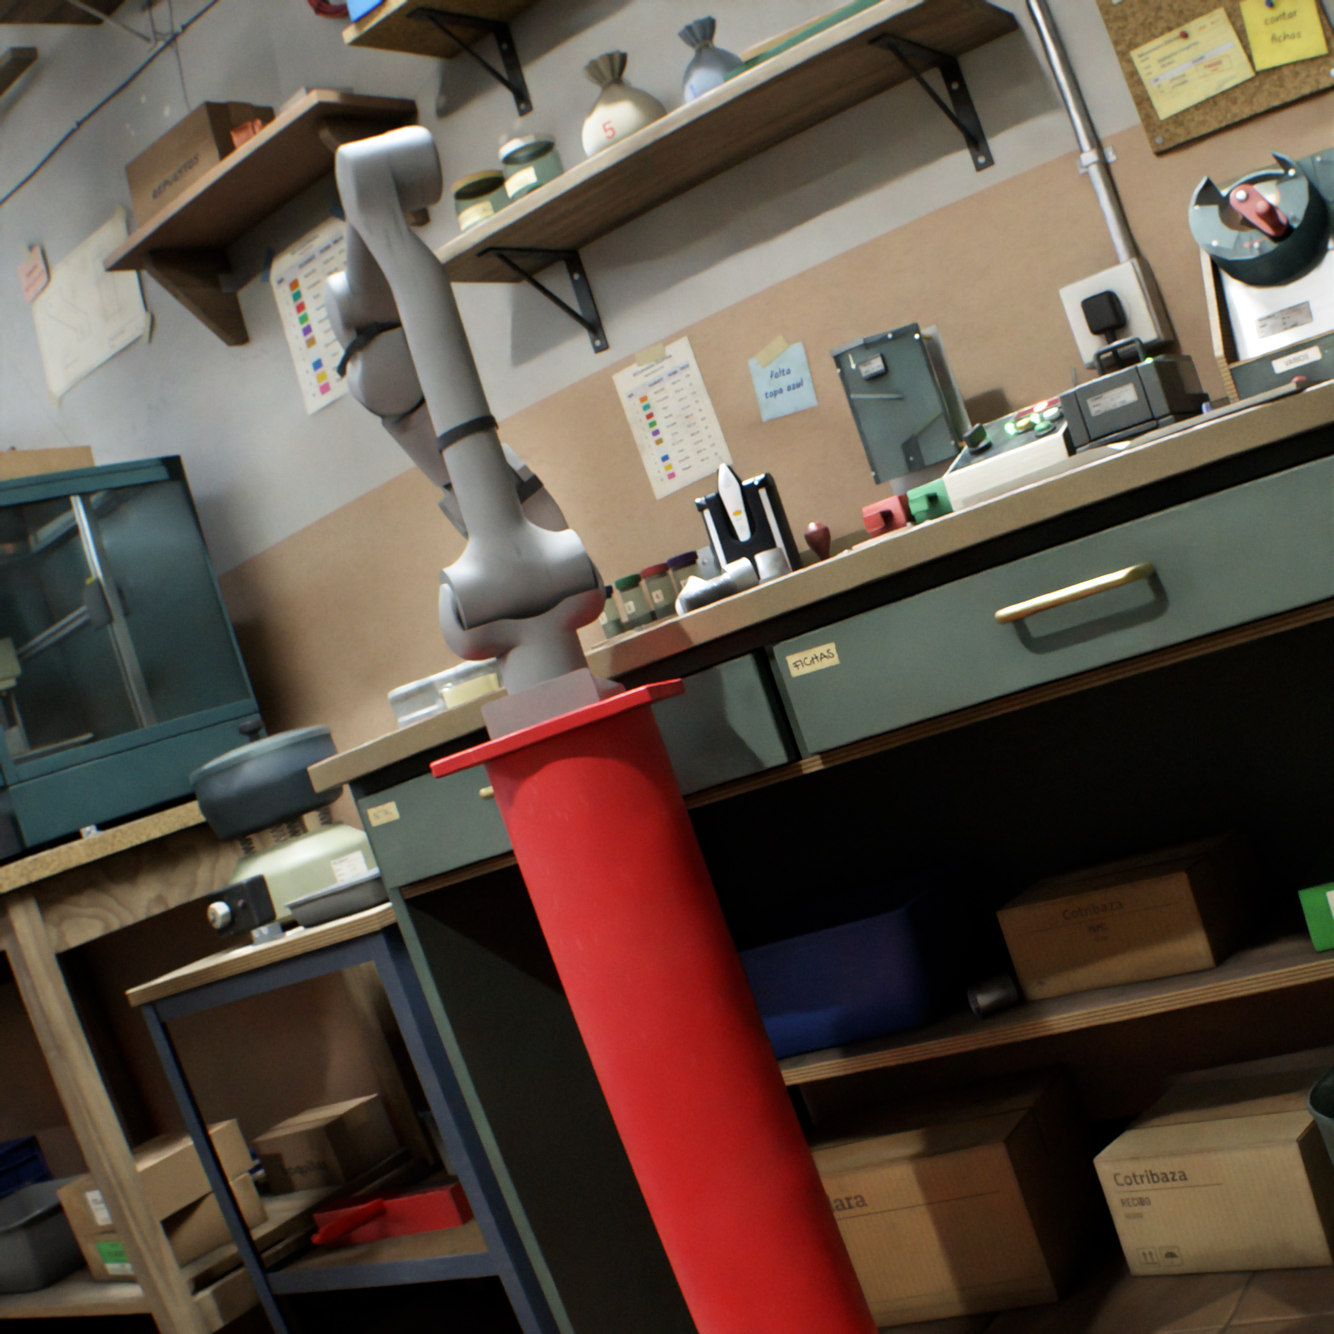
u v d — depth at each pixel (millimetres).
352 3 1761
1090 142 1650
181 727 2155
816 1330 1268
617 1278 1750
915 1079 2065
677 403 1954
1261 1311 1563
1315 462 1122
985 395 1795
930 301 1791
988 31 1642
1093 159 1651
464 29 1882
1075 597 1183
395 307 1390
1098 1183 1919
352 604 2255
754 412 1916
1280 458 1149
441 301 1200
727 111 1639
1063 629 1232
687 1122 1234
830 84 1660
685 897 1238
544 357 2017
